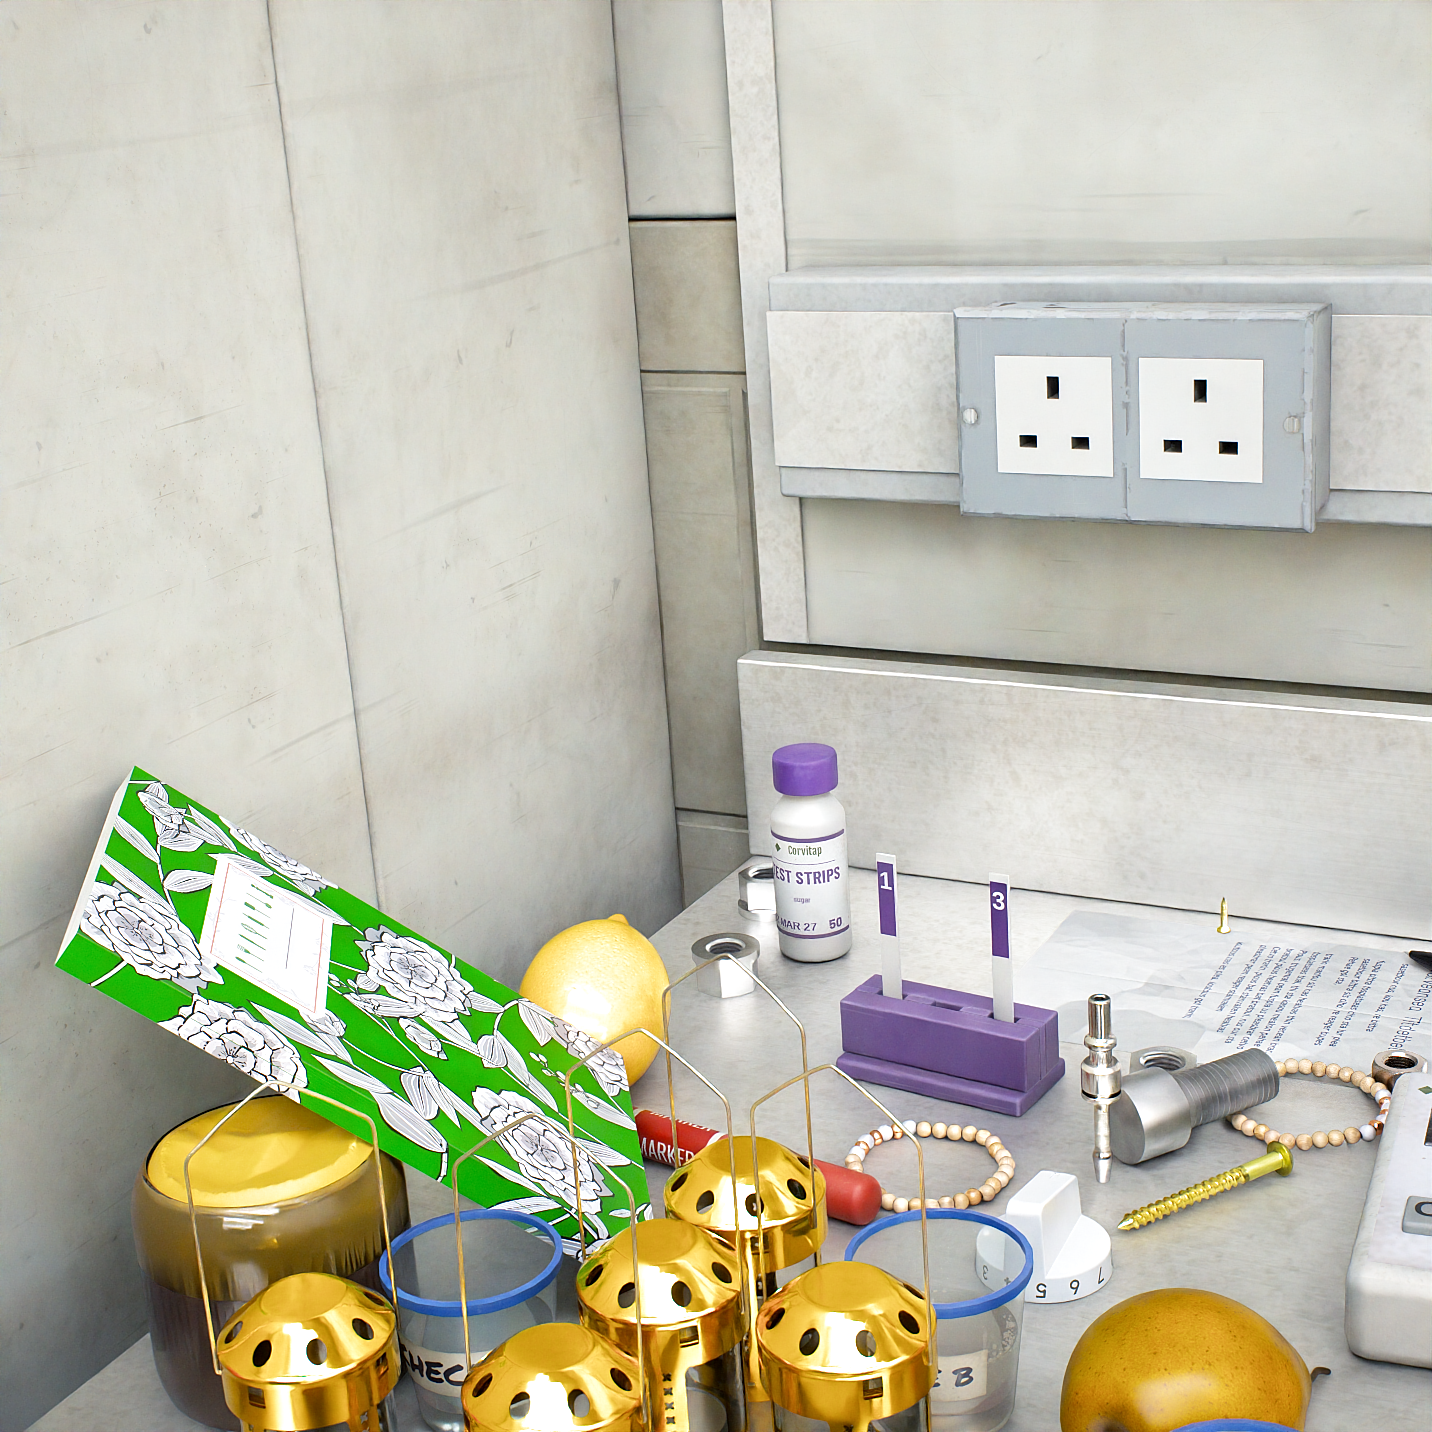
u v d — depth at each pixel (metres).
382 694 0.953
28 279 0.759
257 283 0.861
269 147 0.861
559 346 1.051
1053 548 1.041
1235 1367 0.610
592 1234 0.727
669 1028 0.952
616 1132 0.804
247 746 0.879
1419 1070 0.848
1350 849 0.985
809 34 1.021
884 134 1.019
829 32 1.016
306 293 0.889
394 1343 0.639
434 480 0.973
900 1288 0.625
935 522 1.065
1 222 0.747
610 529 1.105
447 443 0.979
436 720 0.989
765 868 1.065
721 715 1.158
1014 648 1.066
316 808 0.920
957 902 1.057
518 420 1.026
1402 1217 0.715
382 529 0.943
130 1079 0.837
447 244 0.967
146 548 0.820
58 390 0.776
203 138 0.828
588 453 1.081
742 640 1.139
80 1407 0.724
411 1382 0.724
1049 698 1.029
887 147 1.020
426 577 0.974
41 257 0.764
